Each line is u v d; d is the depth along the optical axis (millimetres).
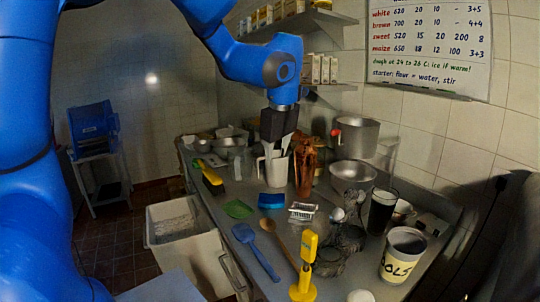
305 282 414
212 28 378
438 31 530
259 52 431
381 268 452
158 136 2548
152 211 1127
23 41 74
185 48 2391
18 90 82
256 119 1597
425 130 684
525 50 295
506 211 426
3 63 63
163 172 2712
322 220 711
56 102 1696
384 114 833
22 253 73
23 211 101
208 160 1182
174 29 2237
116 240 1645
